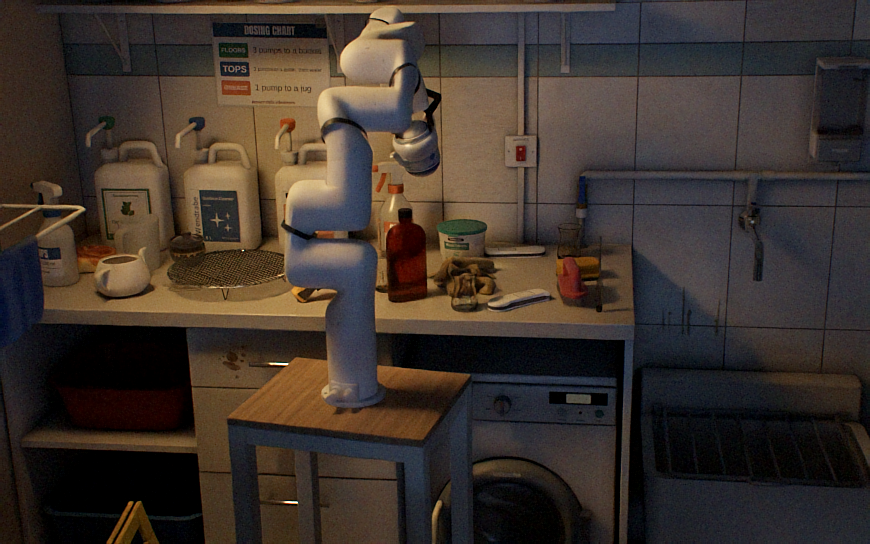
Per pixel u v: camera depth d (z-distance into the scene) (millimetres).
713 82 2970
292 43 3084
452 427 2414
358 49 2283
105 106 3211
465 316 2628
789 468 3147
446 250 3009
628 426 2682
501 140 3090
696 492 2827
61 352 3132
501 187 3129
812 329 3135
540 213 3136
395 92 2228
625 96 3010
